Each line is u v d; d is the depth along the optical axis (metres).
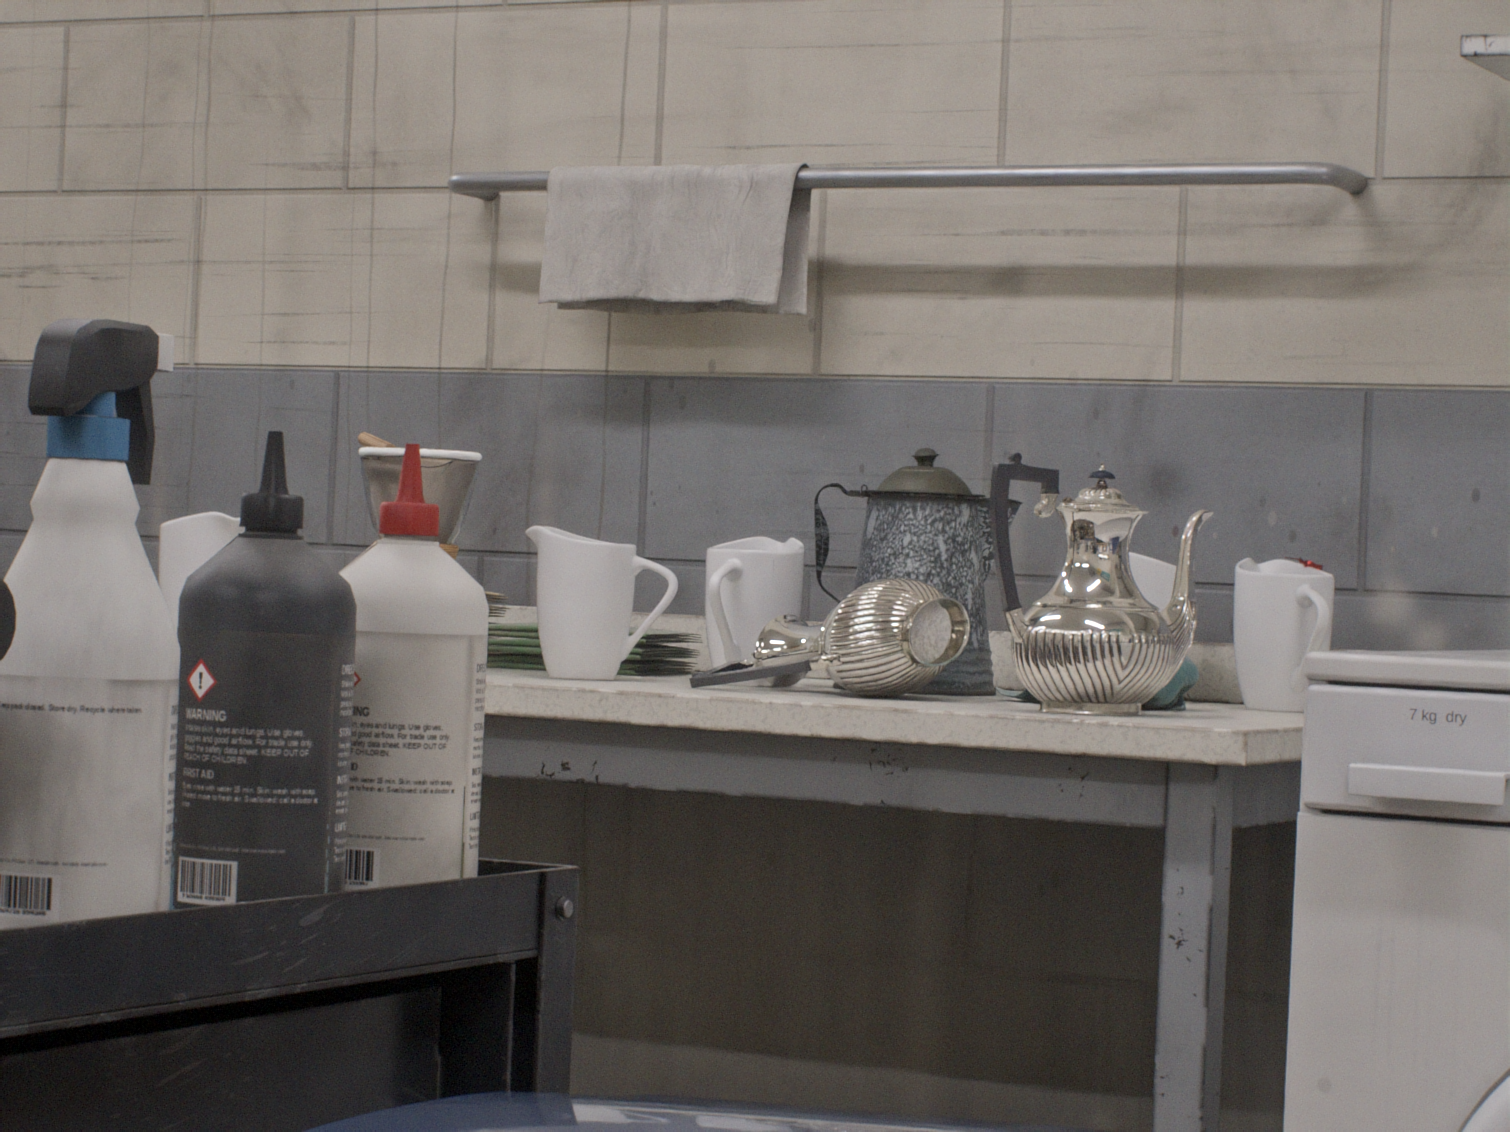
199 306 4.186
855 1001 3.784
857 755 3.163
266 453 1.706
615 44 3.938
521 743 3.320
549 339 3.969
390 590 1.777
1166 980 3.019
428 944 1.723
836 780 3.171
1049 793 3.079
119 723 1.560
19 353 4.305
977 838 3.723
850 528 3.796
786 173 3.721
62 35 4.284
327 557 4.098
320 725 1.681
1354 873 2.763
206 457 4.178
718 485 3.869
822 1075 3.800
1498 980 2.710
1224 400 3.609
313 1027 1.707
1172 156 3.639
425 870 1.779
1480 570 3.486
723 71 3.876
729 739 3.221
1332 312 3.559
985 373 3.729
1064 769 3.073
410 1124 1.396
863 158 3.797
